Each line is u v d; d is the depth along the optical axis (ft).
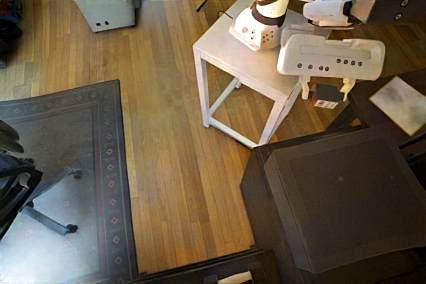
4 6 6.555
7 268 4.363
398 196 2.120
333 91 1.579
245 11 3.159
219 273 2.866
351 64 1.479
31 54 6.376
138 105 5.737
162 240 4.547
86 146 5.291
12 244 4.499
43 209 4.731
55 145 5.295
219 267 2.892
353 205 2.089
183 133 5.446
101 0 5.845
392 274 2.381
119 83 5.974
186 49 6.443
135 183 4.982
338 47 1.443
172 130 5.475
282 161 2.253
